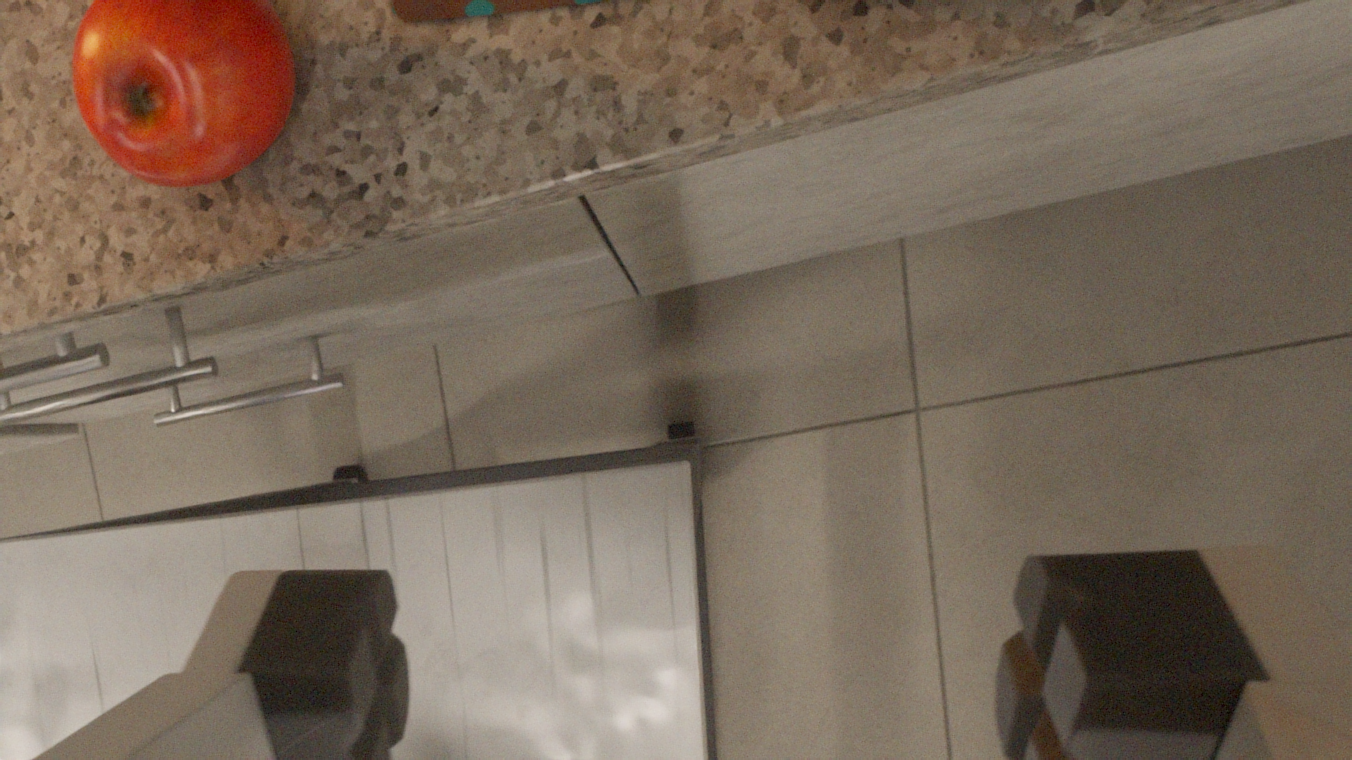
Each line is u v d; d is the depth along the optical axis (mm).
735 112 339
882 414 1120
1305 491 1013
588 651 536
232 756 95
